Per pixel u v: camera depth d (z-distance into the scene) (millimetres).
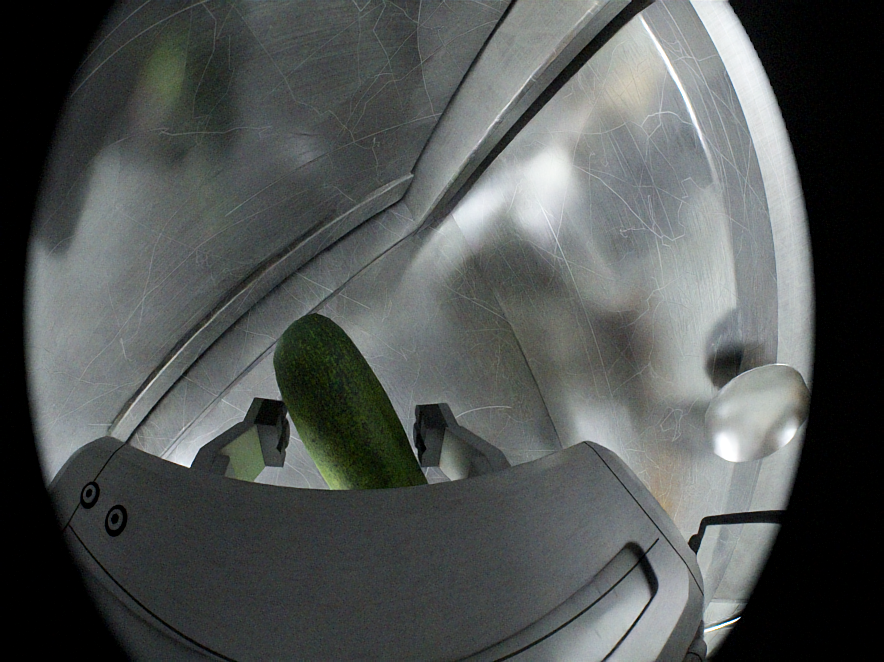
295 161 87
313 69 57
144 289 55
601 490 56
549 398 243
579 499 54
